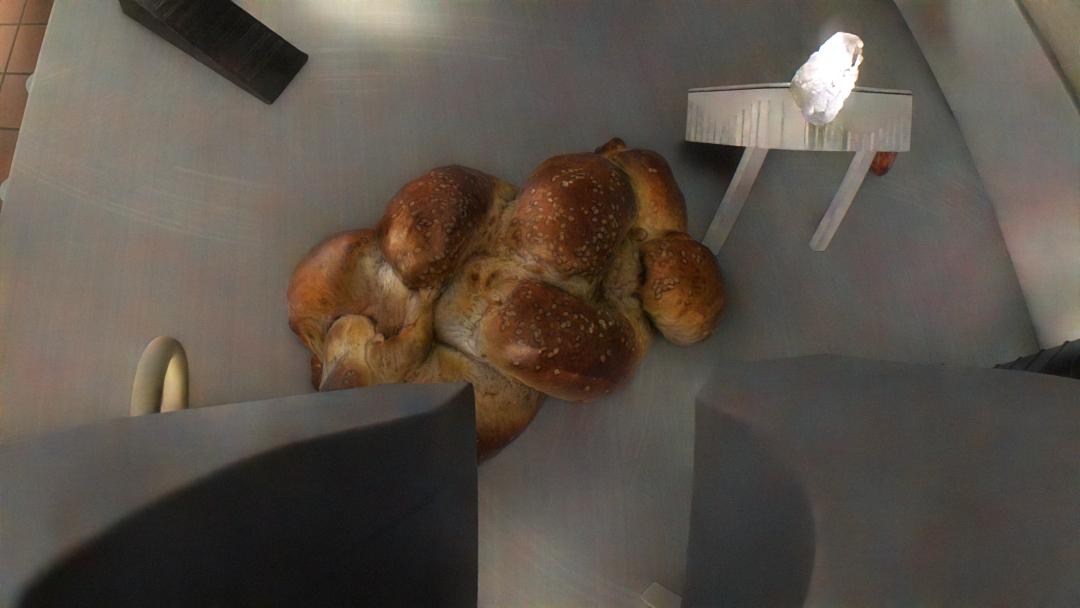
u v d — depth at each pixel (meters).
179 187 0.334
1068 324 0.160
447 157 0.334
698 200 0.299
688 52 0.362
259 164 0.340
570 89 0.354
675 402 0.233
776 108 0.231
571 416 0.239
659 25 0.378
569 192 0.246
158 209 0.326
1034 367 0.122
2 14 1.591
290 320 0.263
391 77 0.370
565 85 0.356
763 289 0.259
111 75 0.383
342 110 0.358
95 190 0.334
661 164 0.266
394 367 0.225
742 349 0.242
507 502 0.217
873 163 0.279
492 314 0.225
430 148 0.339
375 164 0.335
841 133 0.214
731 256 0.275
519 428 0.211
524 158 0.329
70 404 0.260
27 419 0.254
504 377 0.218
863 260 0.254
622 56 0.365
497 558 0.200
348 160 0.338
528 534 0.205
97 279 0.302
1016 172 0.229
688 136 0.308
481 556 0.202
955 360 0.196
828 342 0.230
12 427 0.251
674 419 0.227
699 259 0.225
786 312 0.248
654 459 0.217
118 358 0.275
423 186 0.264
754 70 0.348
